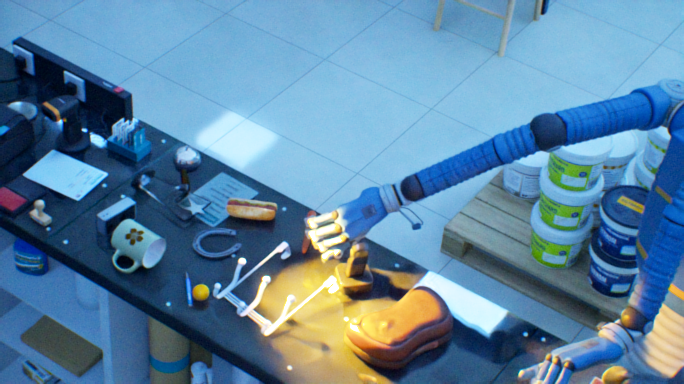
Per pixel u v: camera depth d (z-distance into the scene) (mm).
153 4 6697
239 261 3764
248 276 3863
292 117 6090
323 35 6601
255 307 3773
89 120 4348
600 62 6599
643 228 4054
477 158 3752
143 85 6189
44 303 4242
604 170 5230
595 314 5252
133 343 4186
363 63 6447
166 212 4043
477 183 5834
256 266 3835
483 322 3793
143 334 4215
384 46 6568
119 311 4028
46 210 4011
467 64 6504
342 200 5685
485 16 6835
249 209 4001
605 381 3448
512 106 6274
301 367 3617
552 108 6285
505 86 6390
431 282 3899
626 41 6756
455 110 6219
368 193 3851
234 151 5878
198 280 3836
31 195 4037
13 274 4328
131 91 6148
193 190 4127
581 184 4959
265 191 4148
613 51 6680
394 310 3665
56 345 4435
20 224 3957
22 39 4457
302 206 4108
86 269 3839
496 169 5916
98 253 3889
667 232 3325
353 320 3647
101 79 4323
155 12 6645
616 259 5031
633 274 5060
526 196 5537
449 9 6859
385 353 3582
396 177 5825
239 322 3725
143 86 6183
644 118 3823
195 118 6033
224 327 3707
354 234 3837
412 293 3725
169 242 3946
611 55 6652
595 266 5107
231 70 6327
